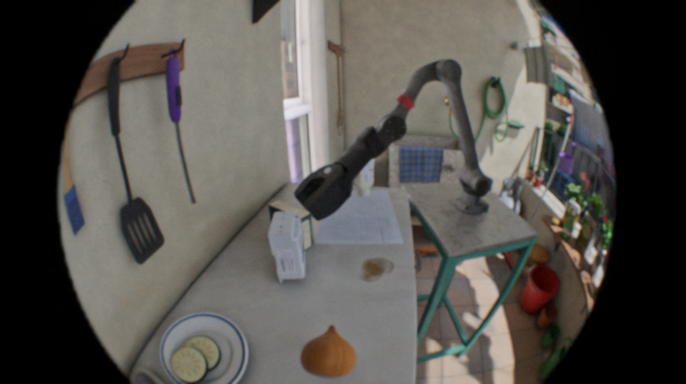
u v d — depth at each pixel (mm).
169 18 247
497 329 987
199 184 446
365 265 472
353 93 1786
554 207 1163
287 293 407
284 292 409
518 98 1435
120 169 245
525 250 565
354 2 1424
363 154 565
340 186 546
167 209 359
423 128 1784
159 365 212
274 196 783
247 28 507
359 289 414
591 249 612
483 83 1486
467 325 1078
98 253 191
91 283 157
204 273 442
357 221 628
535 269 1086
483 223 615
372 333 325
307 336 323
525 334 867
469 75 1492
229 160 546
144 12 168
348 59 1667
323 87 1357
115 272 224
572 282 743
